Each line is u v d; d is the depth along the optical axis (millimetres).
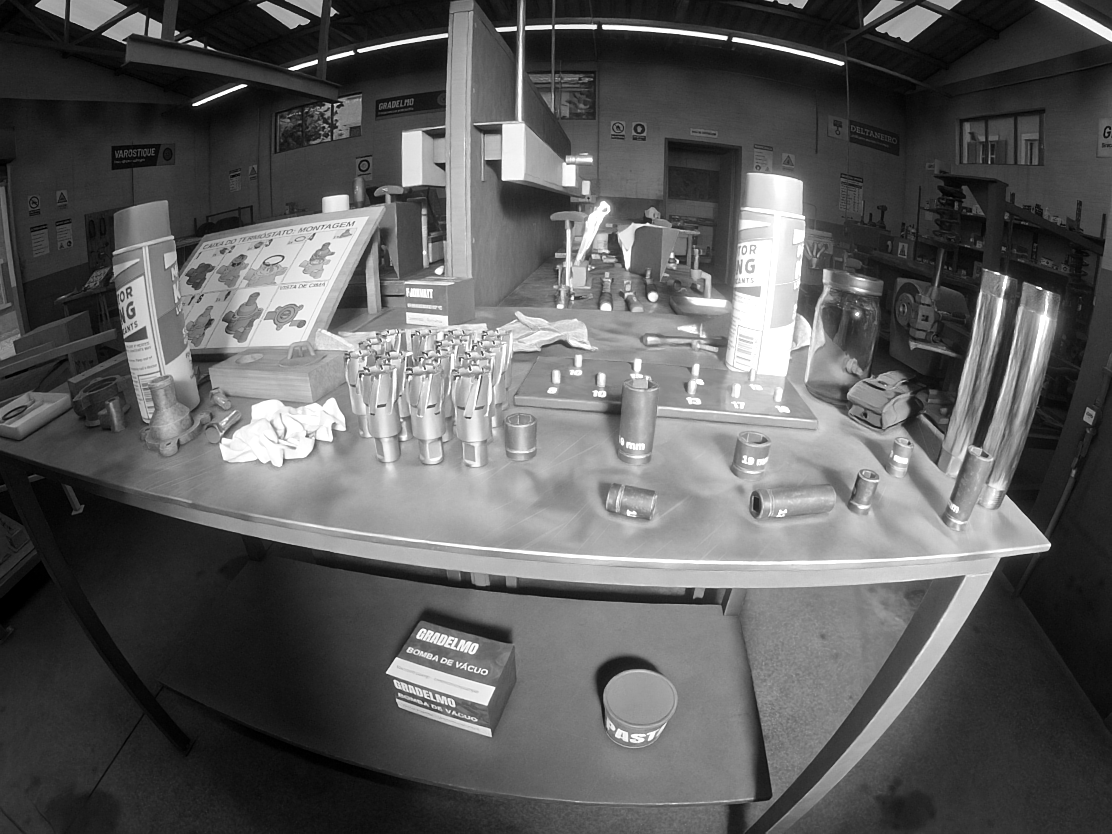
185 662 848
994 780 621
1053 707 722
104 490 379
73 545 1345
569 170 1551
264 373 491
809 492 310
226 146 6564
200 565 1403
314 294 690
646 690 808
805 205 6224
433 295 756
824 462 386
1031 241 3219
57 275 4015
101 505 1628
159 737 780
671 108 5905
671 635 1048
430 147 908
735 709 847
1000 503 302
